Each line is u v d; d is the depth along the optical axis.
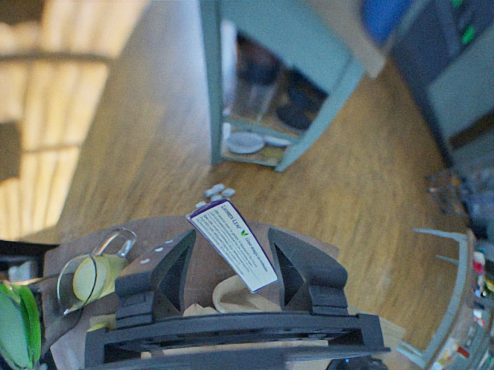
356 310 0.430
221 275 0.209
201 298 0.225
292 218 0.734
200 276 0.201
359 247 0.956
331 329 0.075
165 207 0.443
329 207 0.671
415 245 0.931
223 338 0.086
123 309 0.052
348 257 1.014
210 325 0.061
